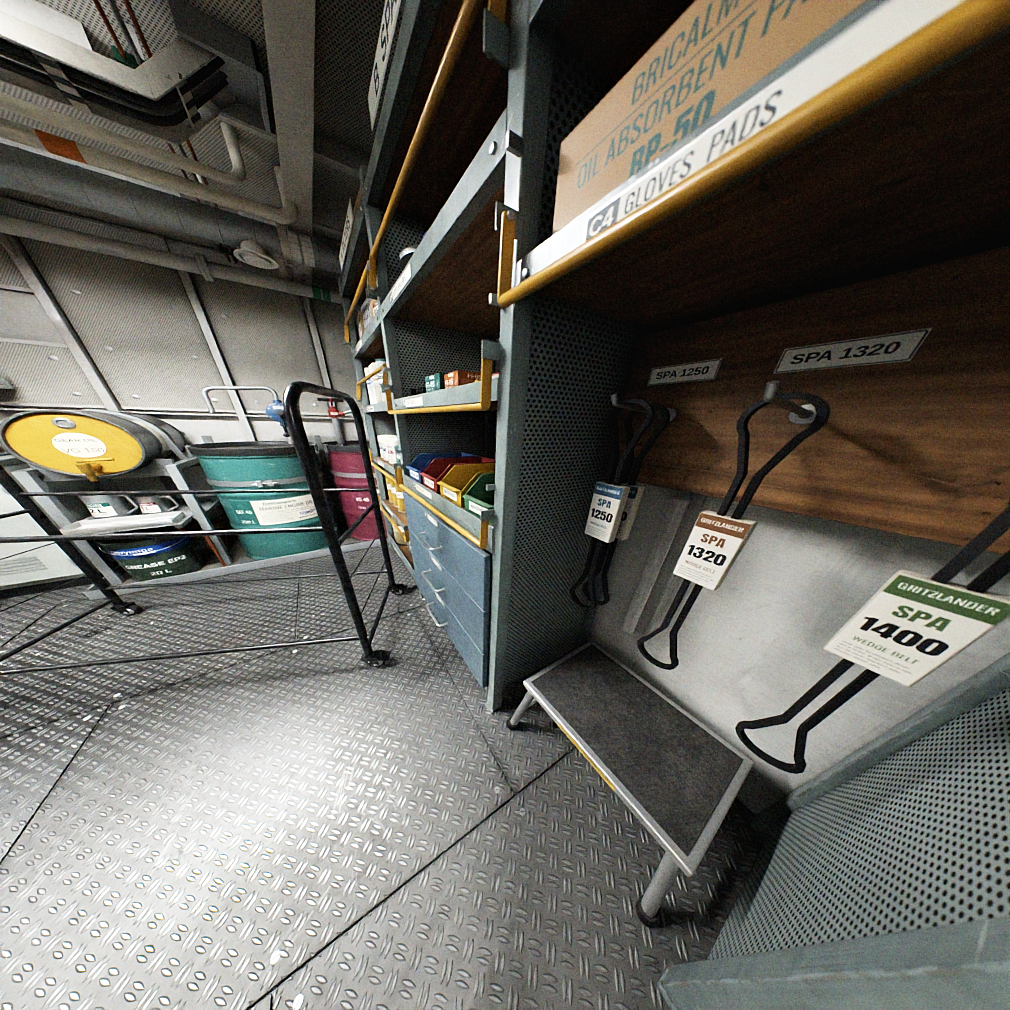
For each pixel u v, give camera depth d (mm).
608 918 529
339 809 667
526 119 291
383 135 559
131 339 1513
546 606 803
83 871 567
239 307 1658
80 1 608
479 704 924
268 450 1497
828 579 476
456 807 676
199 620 1268
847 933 282
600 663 799
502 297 343
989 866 223
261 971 470
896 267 295
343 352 1999
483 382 431
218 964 475
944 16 104
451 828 641
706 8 188
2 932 499
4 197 1187
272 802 676
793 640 536
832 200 212
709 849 619
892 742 432
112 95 656
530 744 813
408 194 713
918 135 164
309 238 1206
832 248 268
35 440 1156
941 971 186
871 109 152
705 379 435
